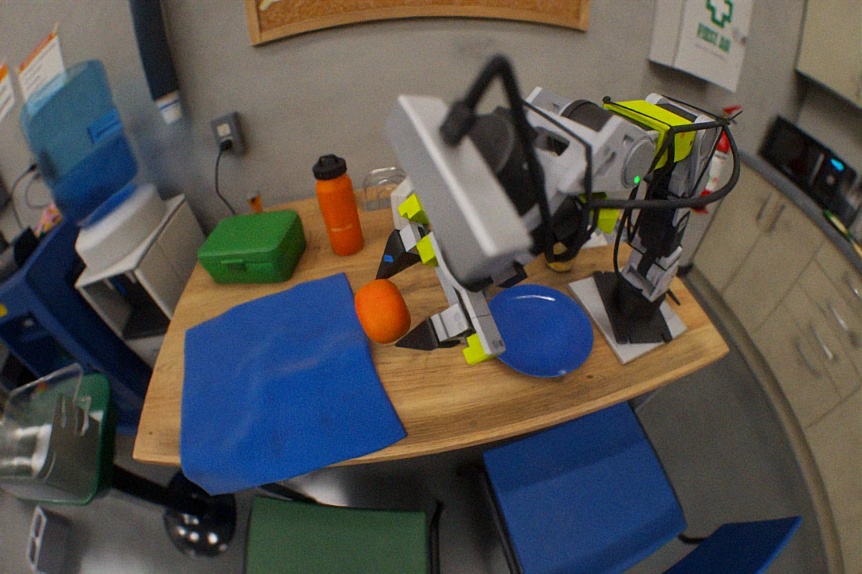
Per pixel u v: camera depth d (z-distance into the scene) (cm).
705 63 58.7
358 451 40.4
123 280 63.3
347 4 52.7
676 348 49.9
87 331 53.4
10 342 38.6
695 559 30.8
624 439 65.4
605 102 22.7
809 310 76.2
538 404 45.1
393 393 47.1
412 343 28.3
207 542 73.7
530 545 51.2
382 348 52.7
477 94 10.3
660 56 64.9
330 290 61.7
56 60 24.7
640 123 20.3
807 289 76.9
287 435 41.4
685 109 24.2
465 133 12.0
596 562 46.3
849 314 53.2
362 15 55.2
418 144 12.5
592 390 46.0
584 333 51.9
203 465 36.2
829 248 62.0
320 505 57.7
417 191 13.5
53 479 20.0
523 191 17.4
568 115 20.2
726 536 30.8
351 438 41.7
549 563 47.9
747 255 112.4
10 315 32.3
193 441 38.5
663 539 46.4
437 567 50.5
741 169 104.0
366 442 41.3
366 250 70.5
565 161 17.7
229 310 57.8
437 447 41.3
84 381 45.6
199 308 59.5
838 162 51.9
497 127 16.0
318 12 52.5
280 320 56.7
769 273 99.3
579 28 62.9
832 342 62.5
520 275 24.1
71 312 47.5
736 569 20.4
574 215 20.4
